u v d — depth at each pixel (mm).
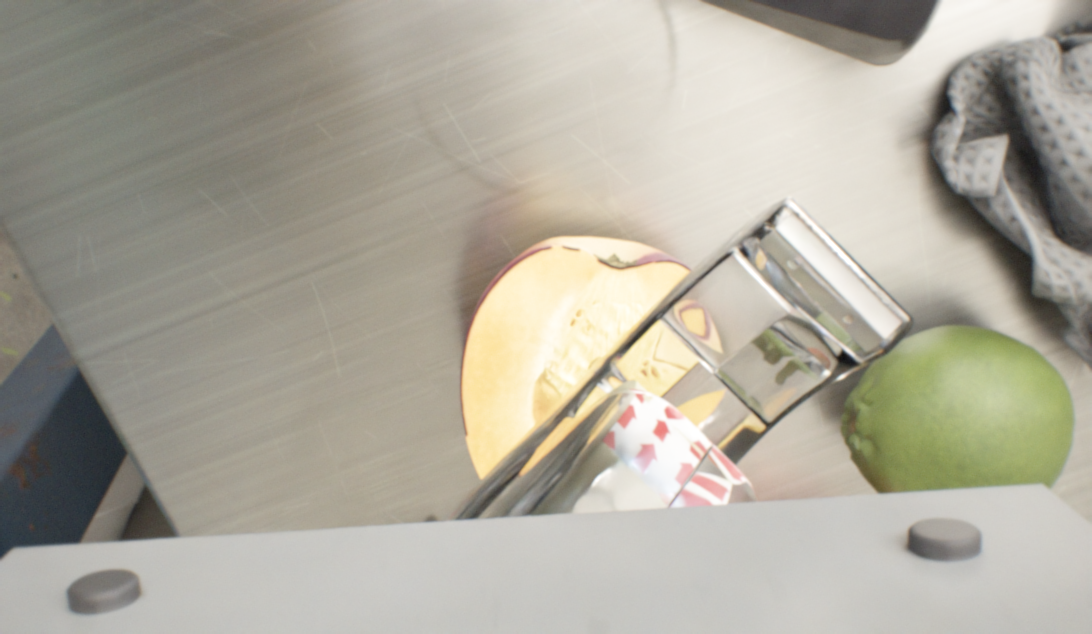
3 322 1281
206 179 379
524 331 366
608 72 376
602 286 362
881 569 102
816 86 382
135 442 410
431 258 394
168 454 412
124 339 396
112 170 376
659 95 379
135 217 382
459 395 412
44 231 381
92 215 381
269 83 370
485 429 377
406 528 119
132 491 1051
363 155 380
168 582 110
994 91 378
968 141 385
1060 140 359
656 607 98
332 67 369
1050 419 370
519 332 366
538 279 360
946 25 378
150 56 364
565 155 384
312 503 423
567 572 106
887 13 325
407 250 392
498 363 369
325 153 379
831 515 115
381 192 384
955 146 371
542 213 391
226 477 417
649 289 364
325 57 368
